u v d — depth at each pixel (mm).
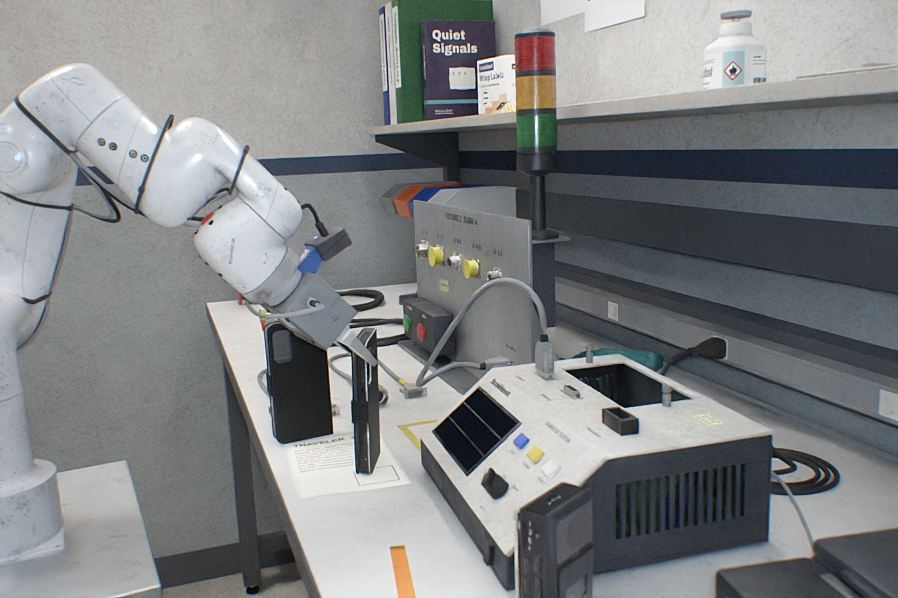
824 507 906
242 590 2403
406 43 1973
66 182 962
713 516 848
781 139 1177
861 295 1070
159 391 2340
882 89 680
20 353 2201
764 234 1123
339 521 918
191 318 2337
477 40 1965
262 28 2277
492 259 1295
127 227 2241
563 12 1735
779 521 878
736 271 1297
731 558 806
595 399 914
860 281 977
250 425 1285
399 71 1988
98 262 2230
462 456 926
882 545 595
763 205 1225
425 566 813
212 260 900
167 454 2376
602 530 765
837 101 855
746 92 833
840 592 562
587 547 696
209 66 2246
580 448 788
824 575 581
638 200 1539
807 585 572
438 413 1269
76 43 2128
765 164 1213
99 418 2296
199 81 2243
